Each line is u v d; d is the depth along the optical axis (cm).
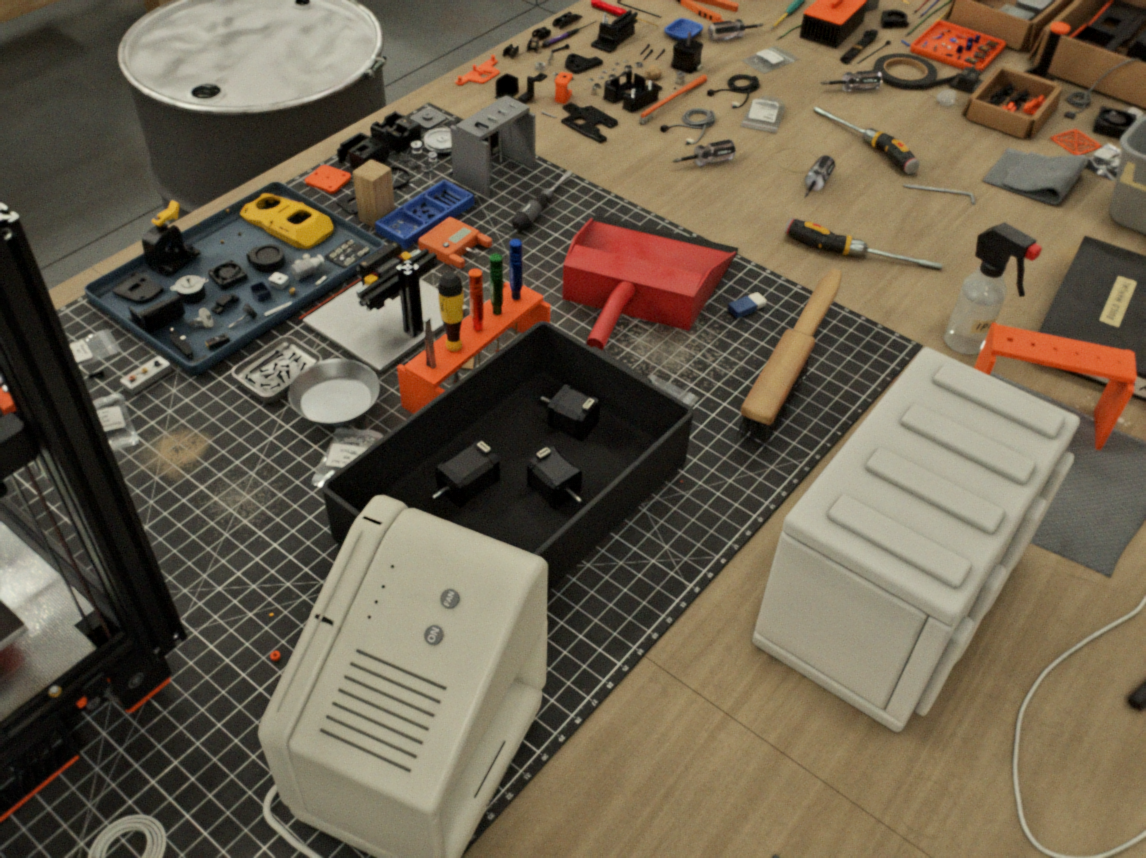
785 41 204.9
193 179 200.8
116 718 108.0
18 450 81.5
